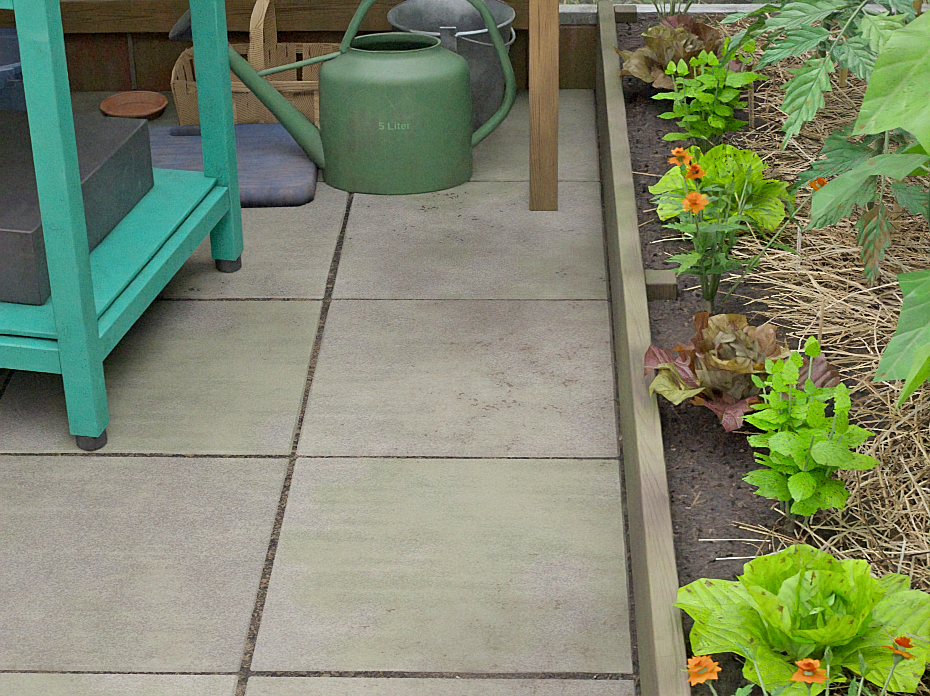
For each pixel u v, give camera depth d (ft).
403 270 8.885
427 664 6.225
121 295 7.684
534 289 8.683
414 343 8.235
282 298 8.665
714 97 8.537
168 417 7.700
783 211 8.006
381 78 9.395
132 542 6.893
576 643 6.314
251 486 7.224
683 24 9.586
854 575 5.345
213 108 8.496
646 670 5.769
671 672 5.279
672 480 6.391
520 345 8.202
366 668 6.211
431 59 9.466
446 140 9.601
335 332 8.339
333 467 7.337
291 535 6.919
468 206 9.538
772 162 8.658
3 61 10.266
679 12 10.303
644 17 10.726
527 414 7.670
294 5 10.760
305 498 7.141
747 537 6.056
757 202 8.098
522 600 6.537
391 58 9.424
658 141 9.091
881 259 7.335
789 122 7.141
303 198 9.551
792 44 7.238
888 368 6.015
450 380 7.934
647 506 6.039
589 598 6.540
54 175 6.899
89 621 6.464
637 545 6.320
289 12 10.781
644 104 9.522
